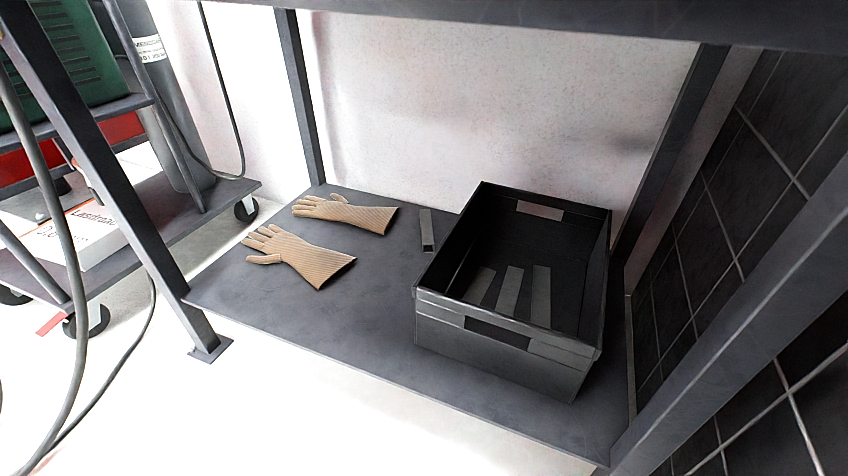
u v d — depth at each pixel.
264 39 1.081
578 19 0.246
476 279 0.855
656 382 0.778
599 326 0.560
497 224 0.958
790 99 0.563
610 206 0.982
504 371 0.650
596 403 0.639
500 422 0.610
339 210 1.056
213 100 1.302
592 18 0.243
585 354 0.542
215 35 1.138
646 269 1.041
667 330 0.791
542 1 0.248
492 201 0.924
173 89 1.095
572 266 0.903
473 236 0.966
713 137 0.803
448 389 0.654
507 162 1.020
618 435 0.597
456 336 0.648
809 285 0.285
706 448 0.544
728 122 0.759
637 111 0.829
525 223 0.922
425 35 0.905
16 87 0.749
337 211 1.052
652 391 0.786
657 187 0.803
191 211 1.179
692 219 0.813
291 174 1.374
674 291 0.808
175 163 1.187
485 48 0.871
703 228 0.746
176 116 1.122
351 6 0.297
